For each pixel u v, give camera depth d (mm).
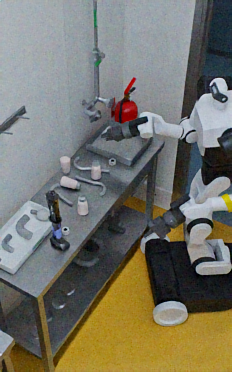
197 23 2873
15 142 2583
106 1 2835
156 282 3218
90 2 2704
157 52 3130
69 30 2632
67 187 2840
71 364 3088
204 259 3128
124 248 3334
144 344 3148
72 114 2966
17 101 2473
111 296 3395
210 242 3250
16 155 2632
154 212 3887
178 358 3076
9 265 2486
